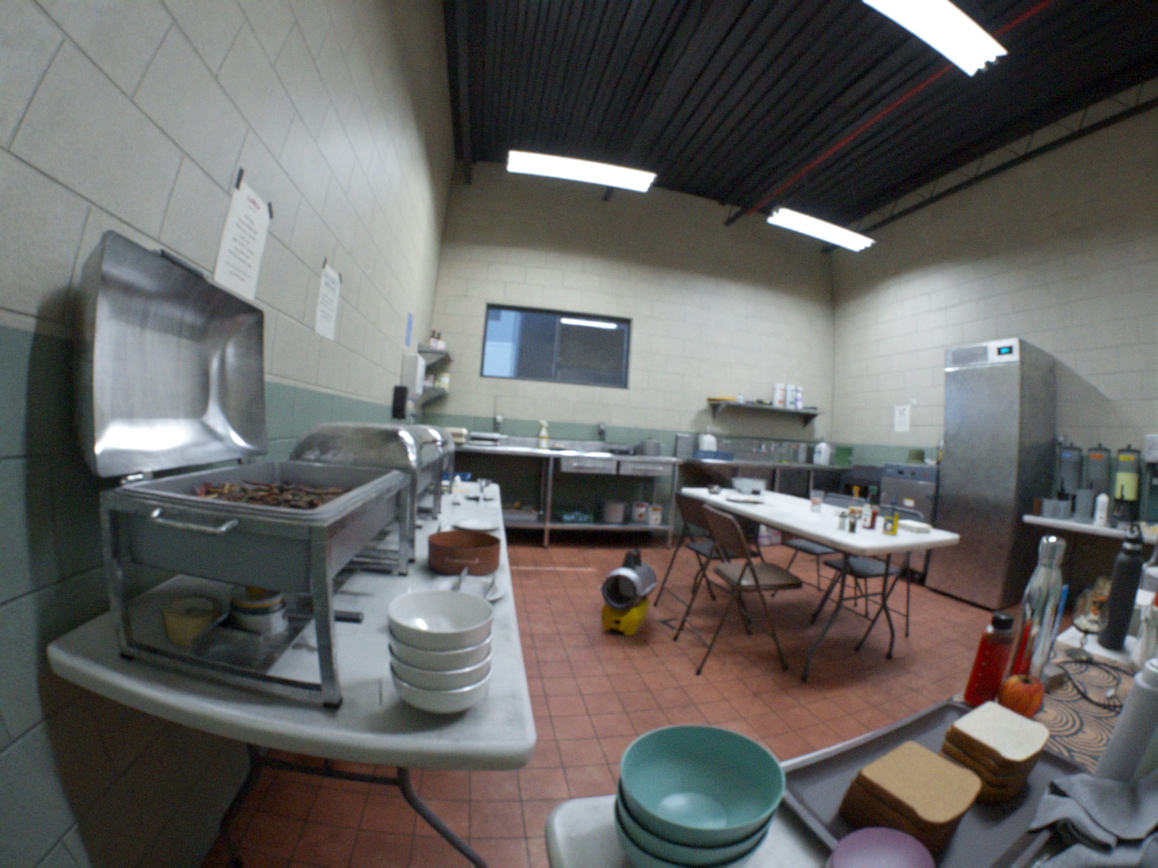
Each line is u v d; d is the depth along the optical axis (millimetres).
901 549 1558
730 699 1677
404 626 459
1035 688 348
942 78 2119
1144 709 155
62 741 311
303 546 474
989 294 3008
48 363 388
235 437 902
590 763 1272
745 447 5071
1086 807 149
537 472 4696
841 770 368
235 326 899
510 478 4648
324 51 1041
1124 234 1537
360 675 549
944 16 1139
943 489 2866
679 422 4966
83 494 478
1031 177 2306
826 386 5336
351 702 480
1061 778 209
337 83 1221
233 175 811
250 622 532
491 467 4612
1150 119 947
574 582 3223
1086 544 1970
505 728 480
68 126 300
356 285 1959
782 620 2545
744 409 5112
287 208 1137
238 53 645
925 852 149
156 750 545
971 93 2145
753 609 2753
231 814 591
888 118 2864
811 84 2762
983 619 2169
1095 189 1699
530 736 471
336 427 1105
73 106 292
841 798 325
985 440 2499
